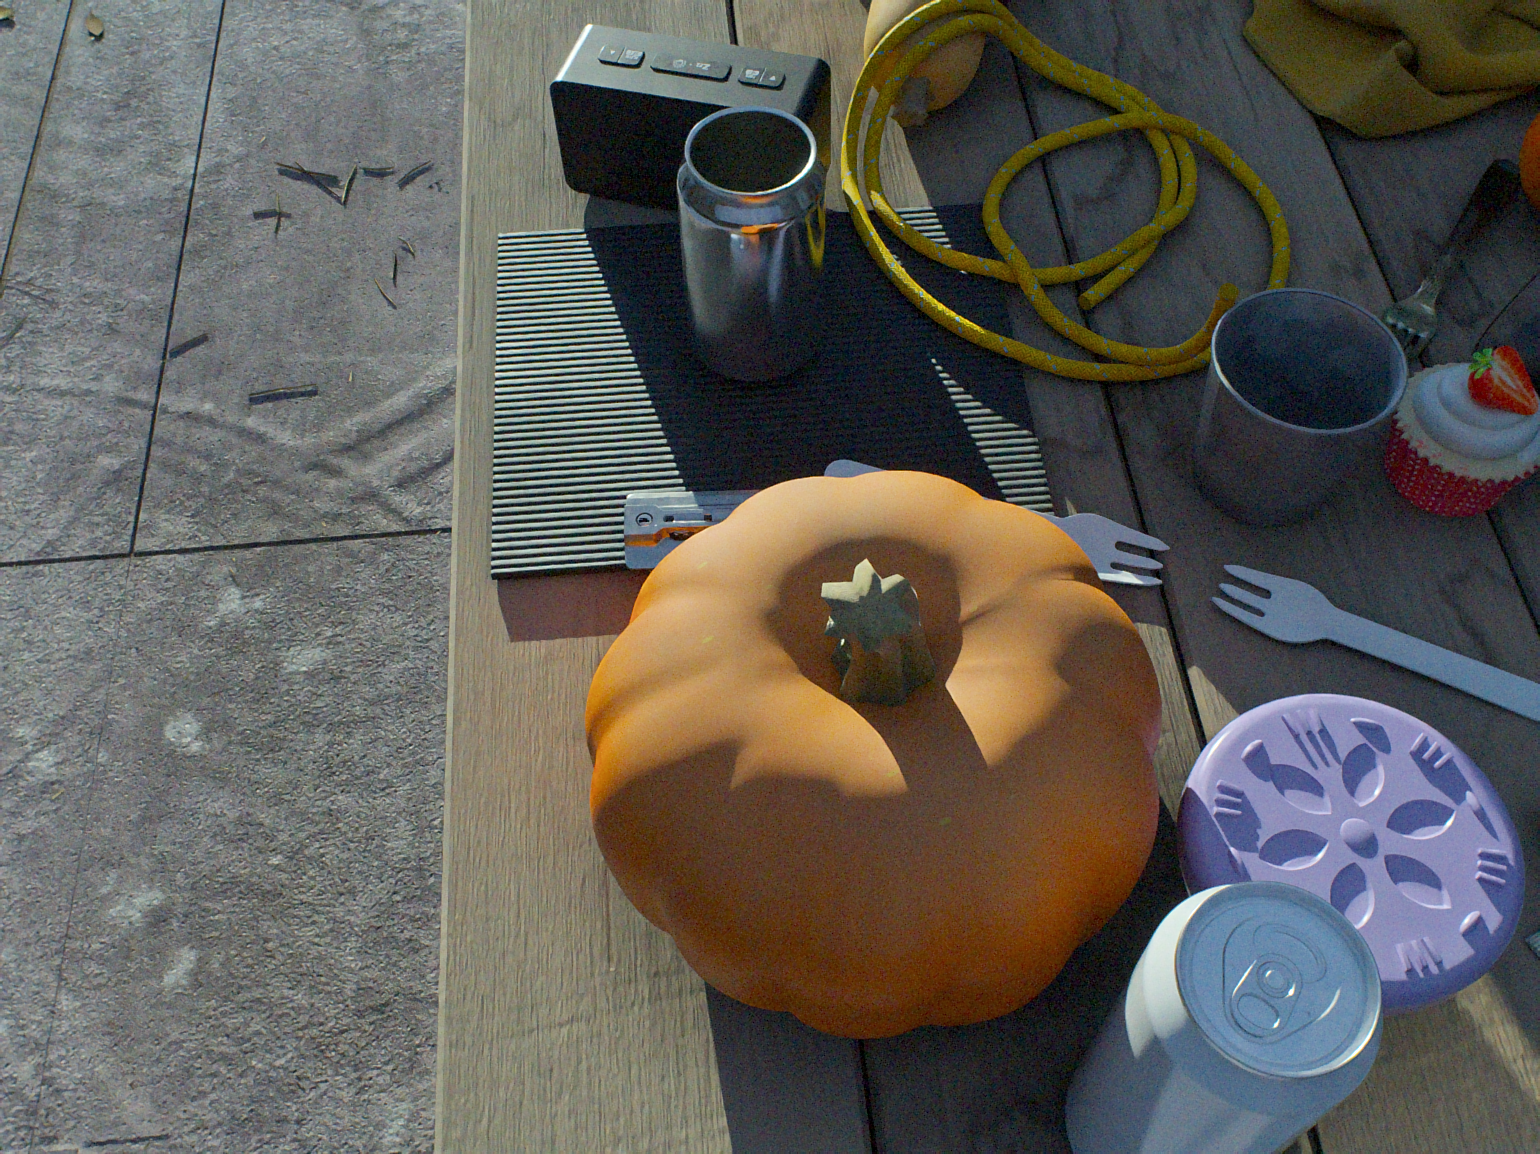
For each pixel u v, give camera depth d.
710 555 0.535
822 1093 0.559
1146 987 0.427
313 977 1.382
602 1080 0.562
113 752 1.509
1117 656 0.519
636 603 0.562
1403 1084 0.559
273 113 2.034
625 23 0.902
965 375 0.743
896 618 0.471
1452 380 0.671
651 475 0.711
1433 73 0.836
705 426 0.727
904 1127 0.552
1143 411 0.736
